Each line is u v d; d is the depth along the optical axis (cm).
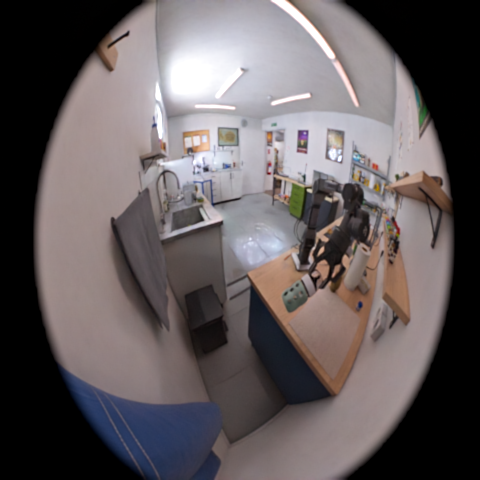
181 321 96.0
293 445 13.6
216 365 90.3
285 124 317.3
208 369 86.6
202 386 68.6
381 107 51.4
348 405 12.0
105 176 18.6
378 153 116.2
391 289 15.1
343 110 145.0
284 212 354.4
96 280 12.8
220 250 106.5
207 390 71.9
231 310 136.3
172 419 10.0
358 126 136.5
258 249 222.9
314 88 125.1
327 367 30.7
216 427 19.6
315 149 260.2
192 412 17.4
